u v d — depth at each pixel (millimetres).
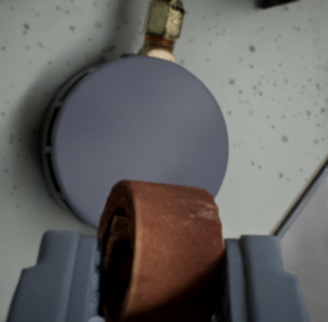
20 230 404
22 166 403
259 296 159
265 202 437
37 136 404
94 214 375
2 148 400
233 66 429
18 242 404
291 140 439
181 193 182
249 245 172
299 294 161
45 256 169
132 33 414
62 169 370
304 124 441
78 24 407
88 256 169
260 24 432
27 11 401
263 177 436
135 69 377
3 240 402
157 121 381
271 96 435
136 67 377
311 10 439
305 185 446
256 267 166
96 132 373
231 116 430
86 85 371
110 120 375
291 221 442
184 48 422
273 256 170
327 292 623
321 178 445
